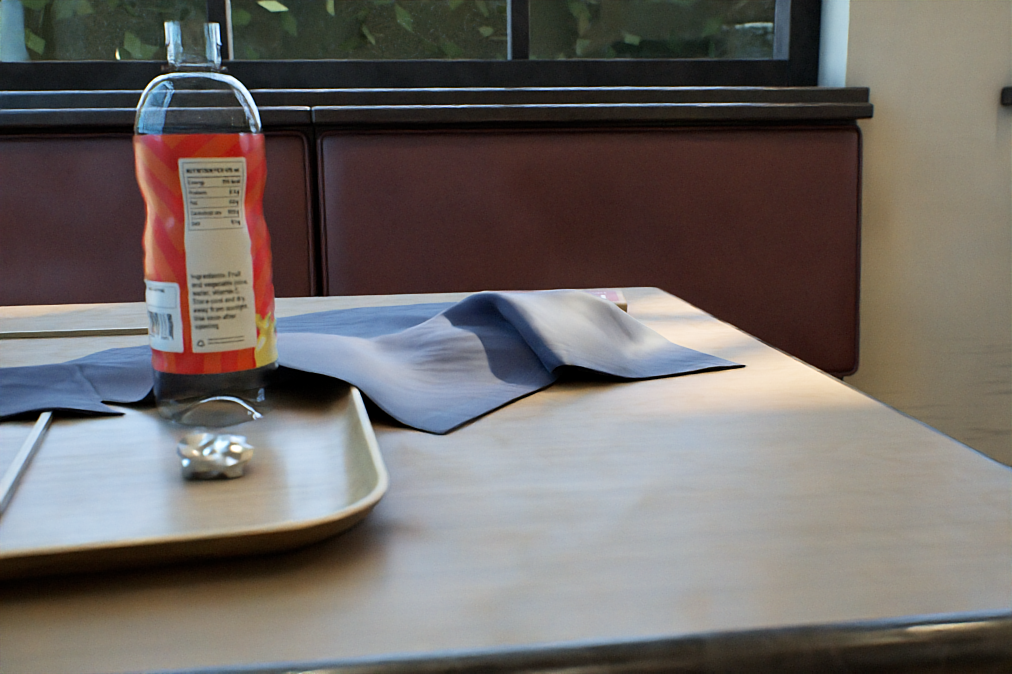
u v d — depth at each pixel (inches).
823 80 65.07
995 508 15.72
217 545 13.39
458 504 16.21
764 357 27.00
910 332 65.82
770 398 22.67
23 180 54.59
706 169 58.92
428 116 56.03
